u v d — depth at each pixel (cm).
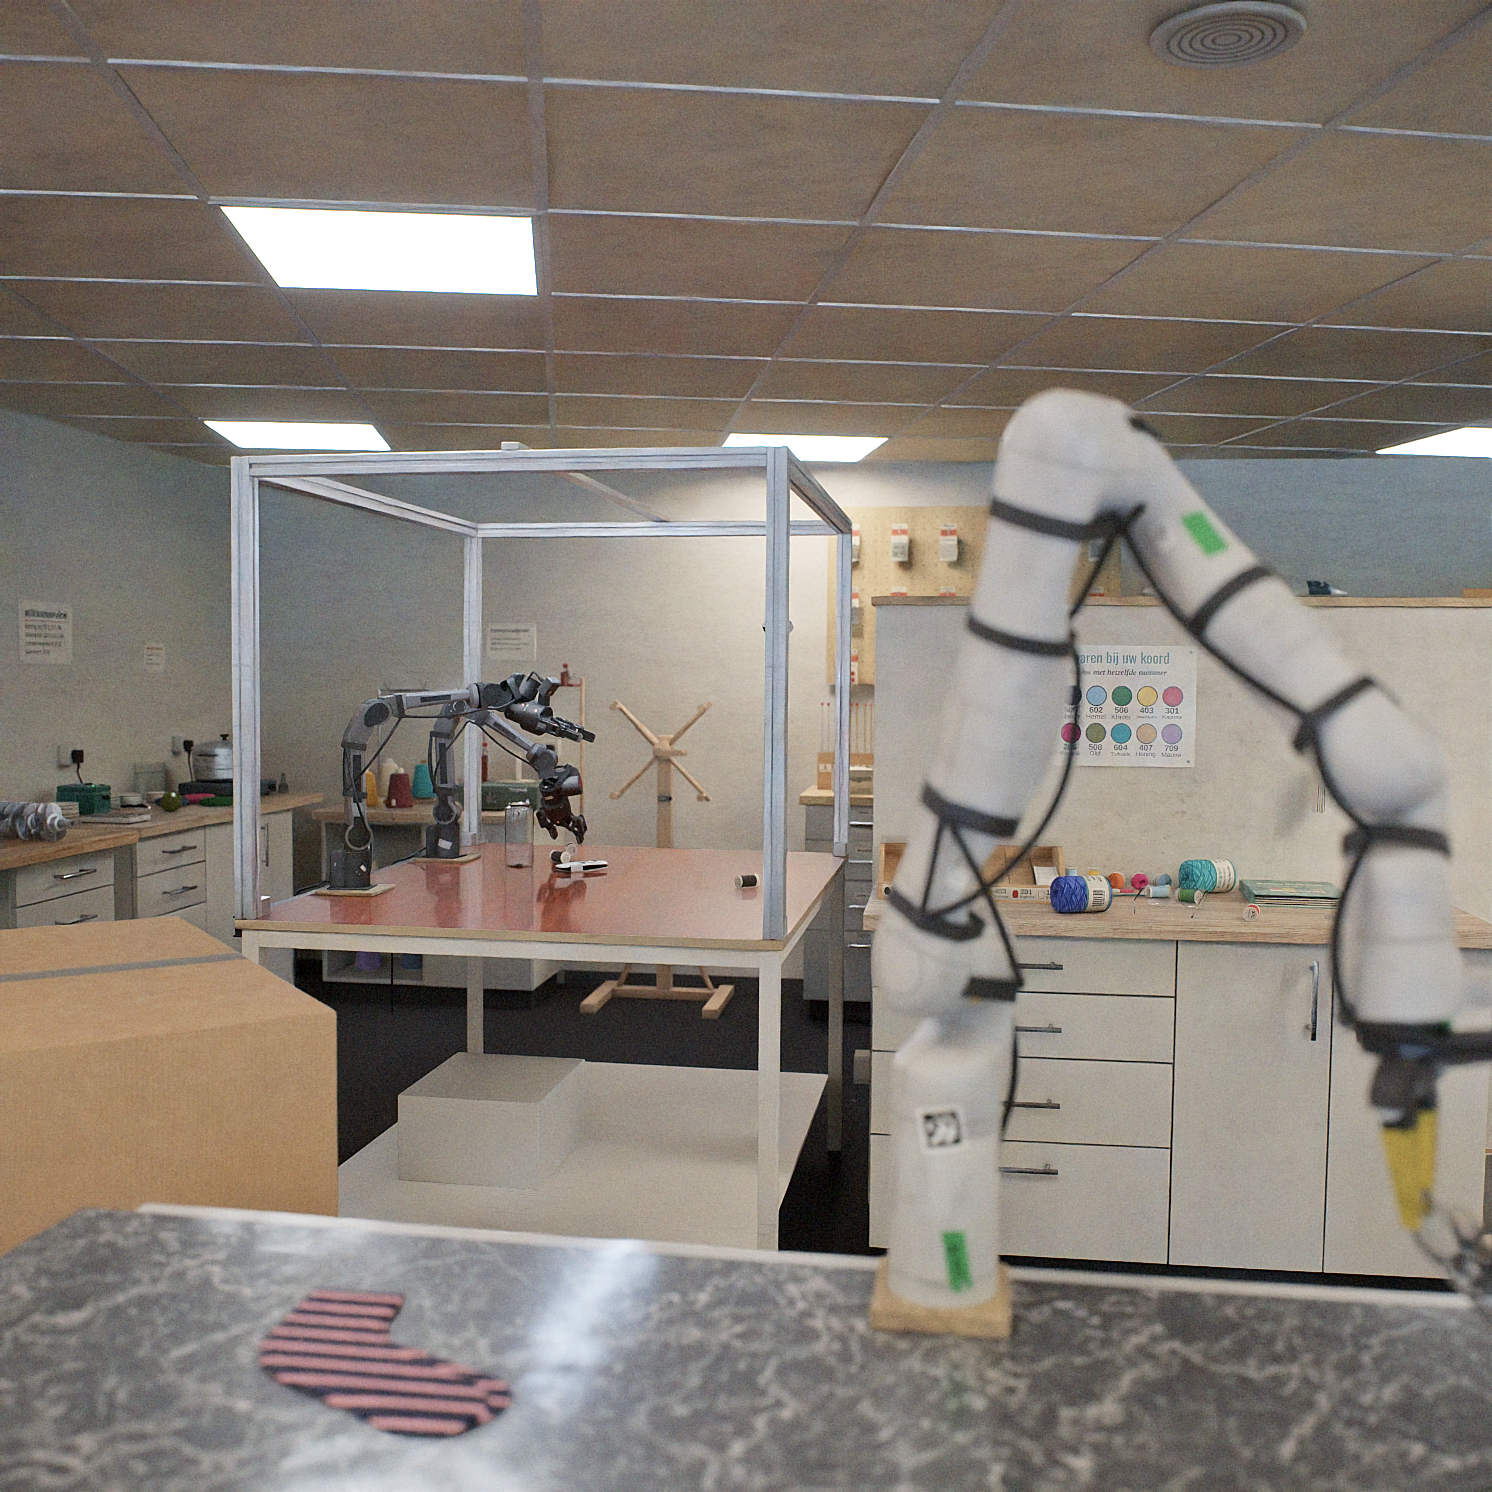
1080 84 216.4
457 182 262.8
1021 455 107.2
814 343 390.9
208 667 633.9
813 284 331.2
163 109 227.9
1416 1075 94.6
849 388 452.6
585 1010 589.8
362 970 614.5
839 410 490.8
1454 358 398.5
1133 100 222.1
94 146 244.1
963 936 116.2
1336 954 96.2
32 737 511.6
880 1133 326.0
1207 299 340.1
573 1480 96.7
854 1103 469.1
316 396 471.0
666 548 626.4
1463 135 233.2
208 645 633.6
